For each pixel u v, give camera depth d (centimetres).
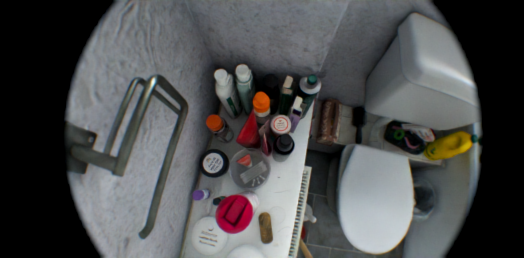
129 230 23.7
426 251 87.3
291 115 40.4
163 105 27.5
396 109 58.5
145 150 25.2
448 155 79.3
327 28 26.7
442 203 86.7
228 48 35.9
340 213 74.0
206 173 42.7
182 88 31.8
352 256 105.7
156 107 25.9
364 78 73.9
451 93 39.5
